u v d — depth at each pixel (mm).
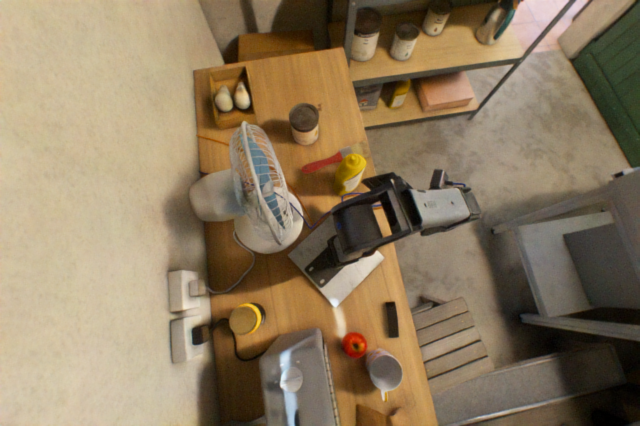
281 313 772
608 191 1021
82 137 412
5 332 264
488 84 2026
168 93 748
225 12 1303
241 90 893
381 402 716
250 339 754
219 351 745
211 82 922
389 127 1924
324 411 473
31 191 317
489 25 1330
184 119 832
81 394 334
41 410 283
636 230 930
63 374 316
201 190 533
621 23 1713
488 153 1878
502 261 1688
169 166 682
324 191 866
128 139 529
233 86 961
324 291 772
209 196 529
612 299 1275
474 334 1160
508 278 1661
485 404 1223
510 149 1888
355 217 403
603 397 1237
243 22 1368
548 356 1281
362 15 1248
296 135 858
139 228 516
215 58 1373
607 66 1849
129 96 557
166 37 798
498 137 1911
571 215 1767
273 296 783
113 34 535
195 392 610
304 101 951
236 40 1457
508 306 1619
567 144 1902
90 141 427
